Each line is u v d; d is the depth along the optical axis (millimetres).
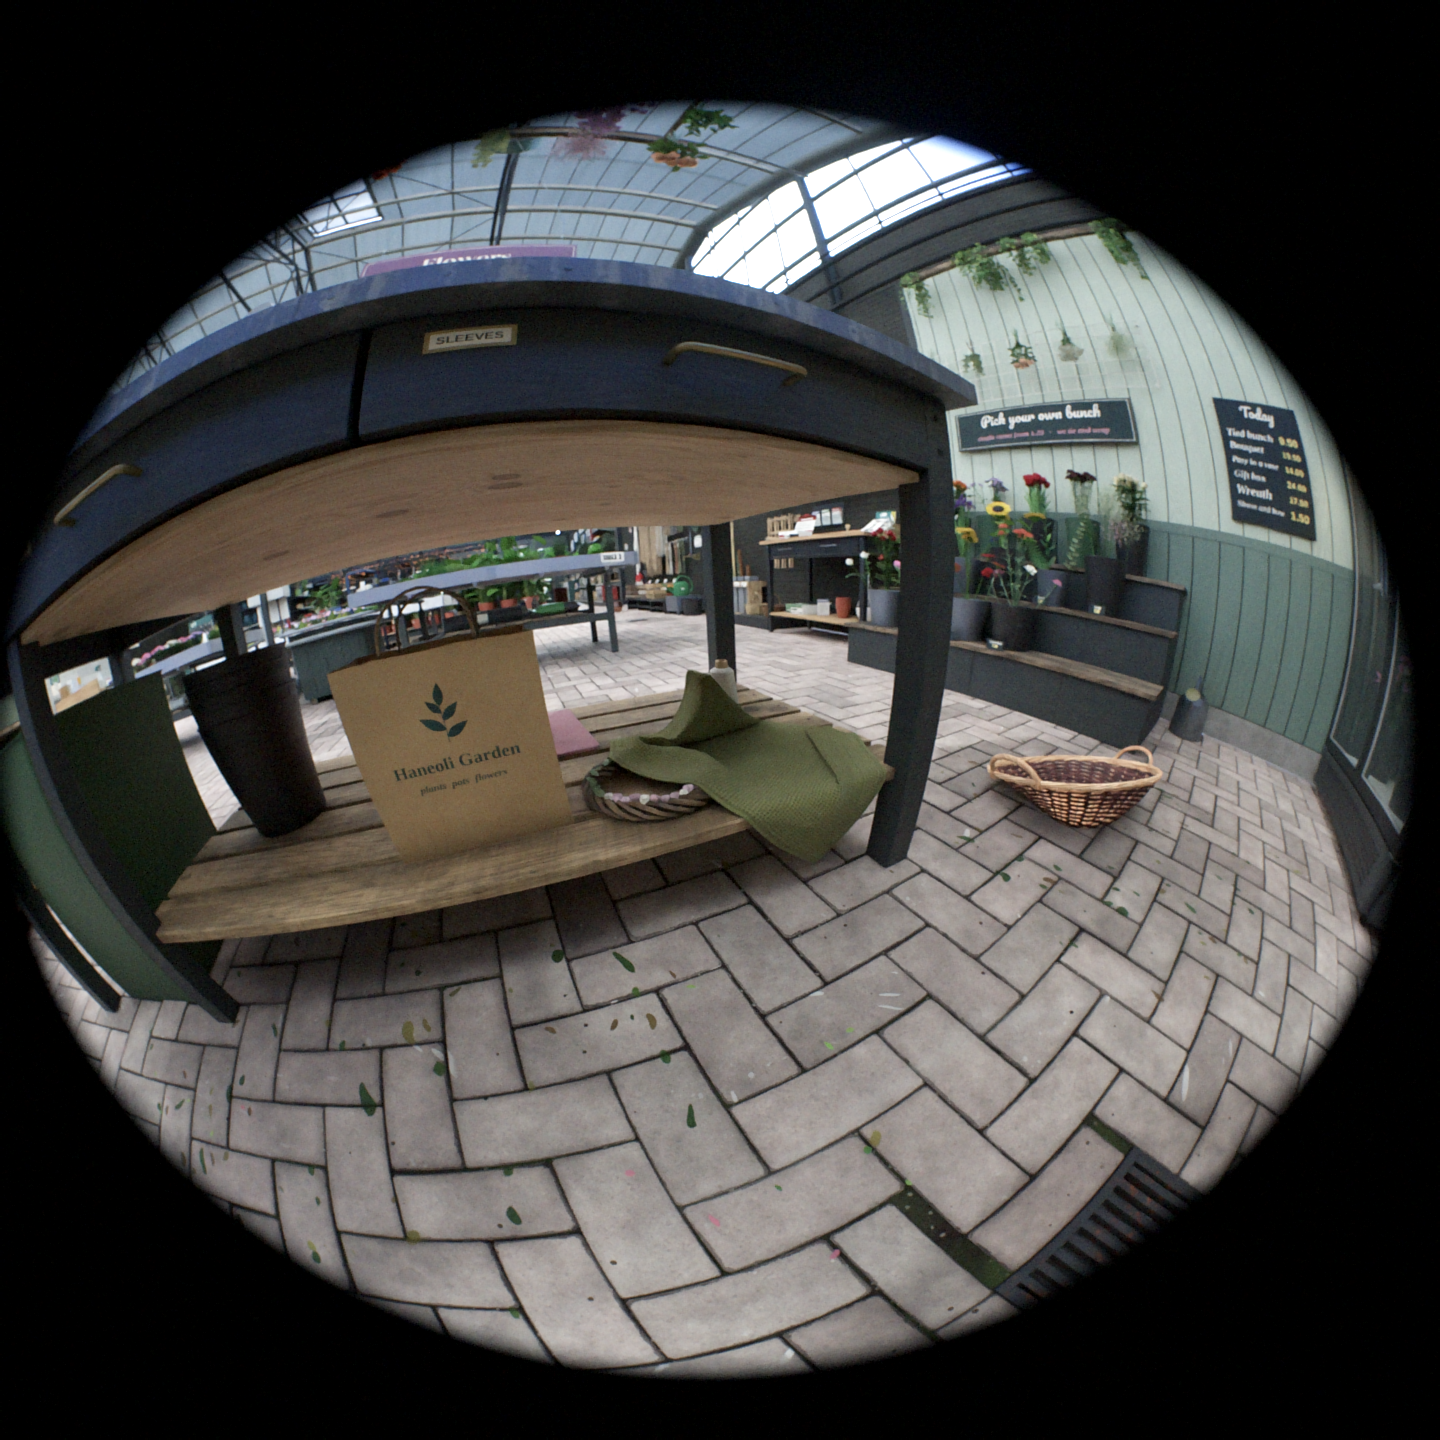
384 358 157
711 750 745
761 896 677
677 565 6047
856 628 2261
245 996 322
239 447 128
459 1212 147
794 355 293
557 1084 352
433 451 243
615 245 2602
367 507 332
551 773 502
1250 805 586
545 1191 204
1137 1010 290
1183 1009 243
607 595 2842
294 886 368
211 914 272
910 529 489
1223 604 874
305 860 424
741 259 2400
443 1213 138
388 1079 298
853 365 319
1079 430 1153
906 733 608
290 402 134
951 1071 324
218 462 121
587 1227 166
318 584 11570
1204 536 838
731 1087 354
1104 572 1163
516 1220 158
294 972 416
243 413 111
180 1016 198
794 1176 232
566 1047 404
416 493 343
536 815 512
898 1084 325
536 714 466
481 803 468
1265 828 473
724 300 210
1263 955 207
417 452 234
